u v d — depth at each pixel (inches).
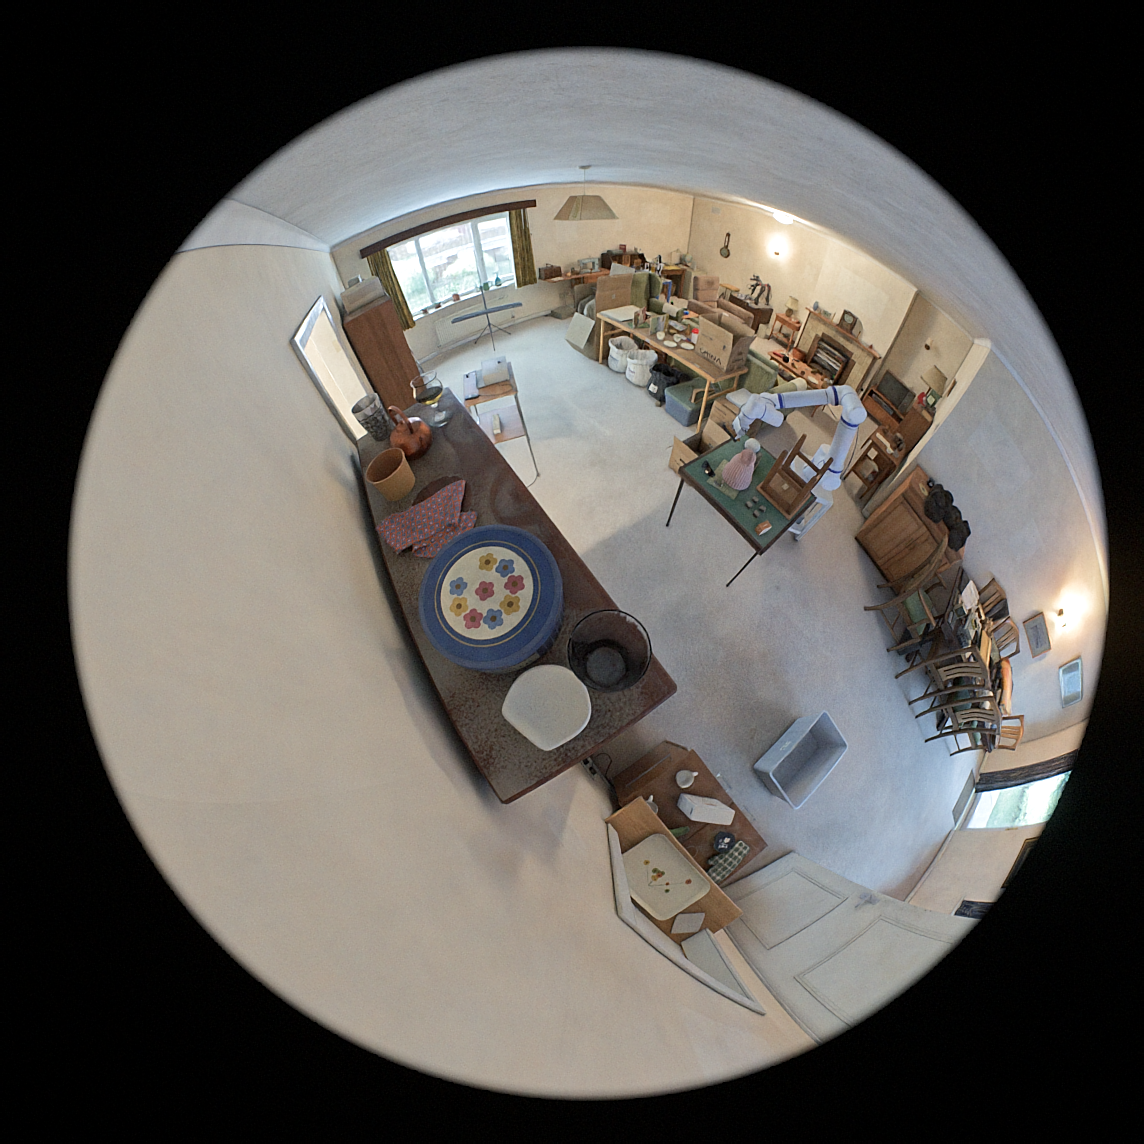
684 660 84.43
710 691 80.58
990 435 34.23
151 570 2.35
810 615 88.06
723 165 18.38
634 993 6.48
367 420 24.19
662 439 118.54
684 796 44.95
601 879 19.51
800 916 29.63
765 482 71.40
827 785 65.29
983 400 31.04
